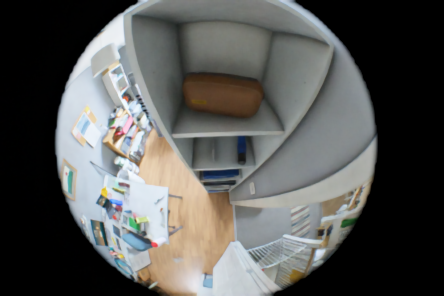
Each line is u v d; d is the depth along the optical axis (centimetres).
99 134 90.4
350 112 5.3
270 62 26.8
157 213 84.6
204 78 20.9
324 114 13.7
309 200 16.3
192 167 52.1
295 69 16.5
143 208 84.7
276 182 36.9
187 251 99.4
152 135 238.4
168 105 23.3
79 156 40.4
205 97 23.6
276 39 17.2
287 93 23.3
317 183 14.7
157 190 100.6
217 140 61.4
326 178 12.1
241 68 33.1
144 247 47.6
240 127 27.5
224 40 22.9
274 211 142.1
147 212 82.9
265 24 11.2
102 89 78.3
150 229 70.6
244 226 131.6
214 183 96.0
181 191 167.2
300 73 15.4
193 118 29.3
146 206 87.0
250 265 40.0
